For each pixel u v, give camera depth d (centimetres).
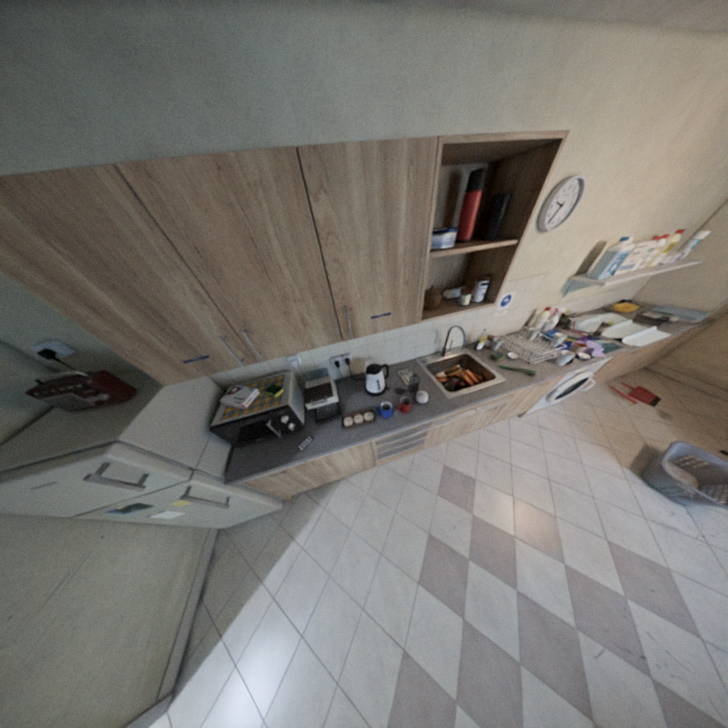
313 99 56.0
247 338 69.2
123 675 79.7
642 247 123.5
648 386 204.6
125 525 94.8
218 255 53.2
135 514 87.1
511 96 67.4
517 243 79.6
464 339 122.4
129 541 94.5
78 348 82.5
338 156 46.6
